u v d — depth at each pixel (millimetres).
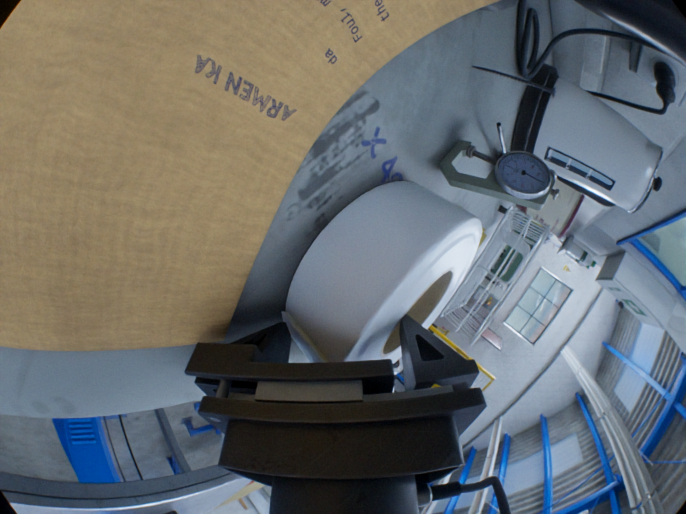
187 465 466
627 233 552
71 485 79
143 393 102
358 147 118
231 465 59
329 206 129
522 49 153
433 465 57
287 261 130
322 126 89
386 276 110
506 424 4651
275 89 68
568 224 437
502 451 3920
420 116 134
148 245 70
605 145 185
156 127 52
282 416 72
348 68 73
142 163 55
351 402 80
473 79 146
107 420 978
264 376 86
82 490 88
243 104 65
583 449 2190
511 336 4964
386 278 110
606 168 198
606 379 2981
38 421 484
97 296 62
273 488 64
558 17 161
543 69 210
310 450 65
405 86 112
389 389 90
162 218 69
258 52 55
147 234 68
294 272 139
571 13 134
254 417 72
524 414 4437
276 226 112
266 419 71
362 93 99
